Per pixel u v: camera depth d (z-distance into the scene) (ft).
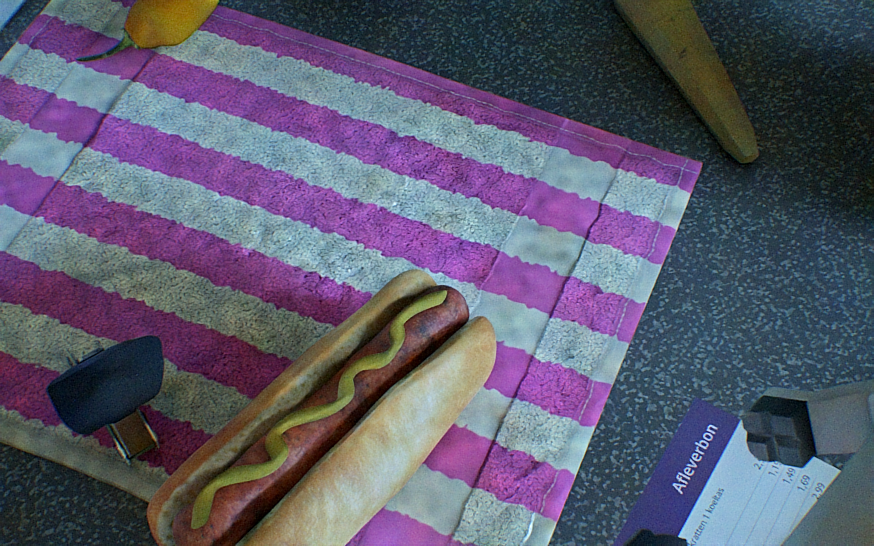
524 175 1.945
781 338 1.800
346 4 2.163
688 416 1.735
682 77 1.996
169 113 2.017
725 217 1.915
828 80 2.059
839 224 1.905
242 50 2.088
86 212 1.916
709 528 1.647
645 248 1.869
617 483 1.684
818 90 2.048
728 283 1.851
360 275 1.847
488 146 1.976
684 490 1.676
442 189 1.930
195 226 1.898
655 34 2.026
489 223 1.895
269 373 1.762
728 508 1.662
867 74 2.065
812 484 1.679
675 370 1.775
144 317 1.814
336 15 2.150
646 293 1.827
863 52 2.091
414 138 1.984
